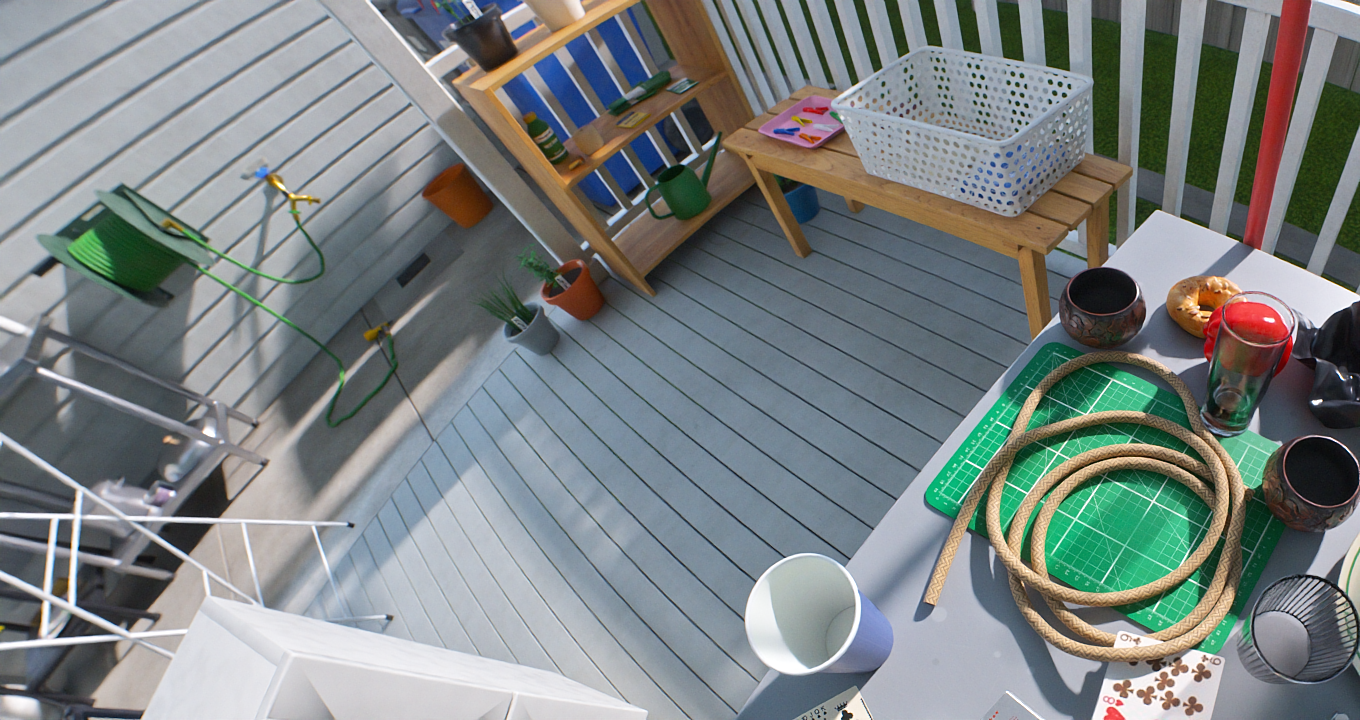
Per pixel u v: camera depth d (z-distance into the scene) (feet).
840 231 5.620
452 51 2.911
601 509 4.254
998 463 1.709
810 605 1.446
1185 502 1.739
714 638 3.843
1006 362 4.867
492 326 5.259
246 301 4.178
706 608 3.935
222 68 2.970
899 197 3.667
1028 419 1.821
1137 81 3.268
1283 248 5.524
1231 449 1.815
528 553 4.056
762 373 4.842
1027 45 3.321
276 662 1.263
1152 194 5.837
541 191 6.477
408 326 5.373
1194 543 1.687
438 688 1.945
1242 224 5.660
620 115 4.316
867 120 3.166
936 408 4.674
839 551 4.196
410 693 1.794
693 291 5.314
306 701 1.327
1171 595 1.623
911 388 4.780
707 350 4.965
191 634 1.262
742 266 5.444
